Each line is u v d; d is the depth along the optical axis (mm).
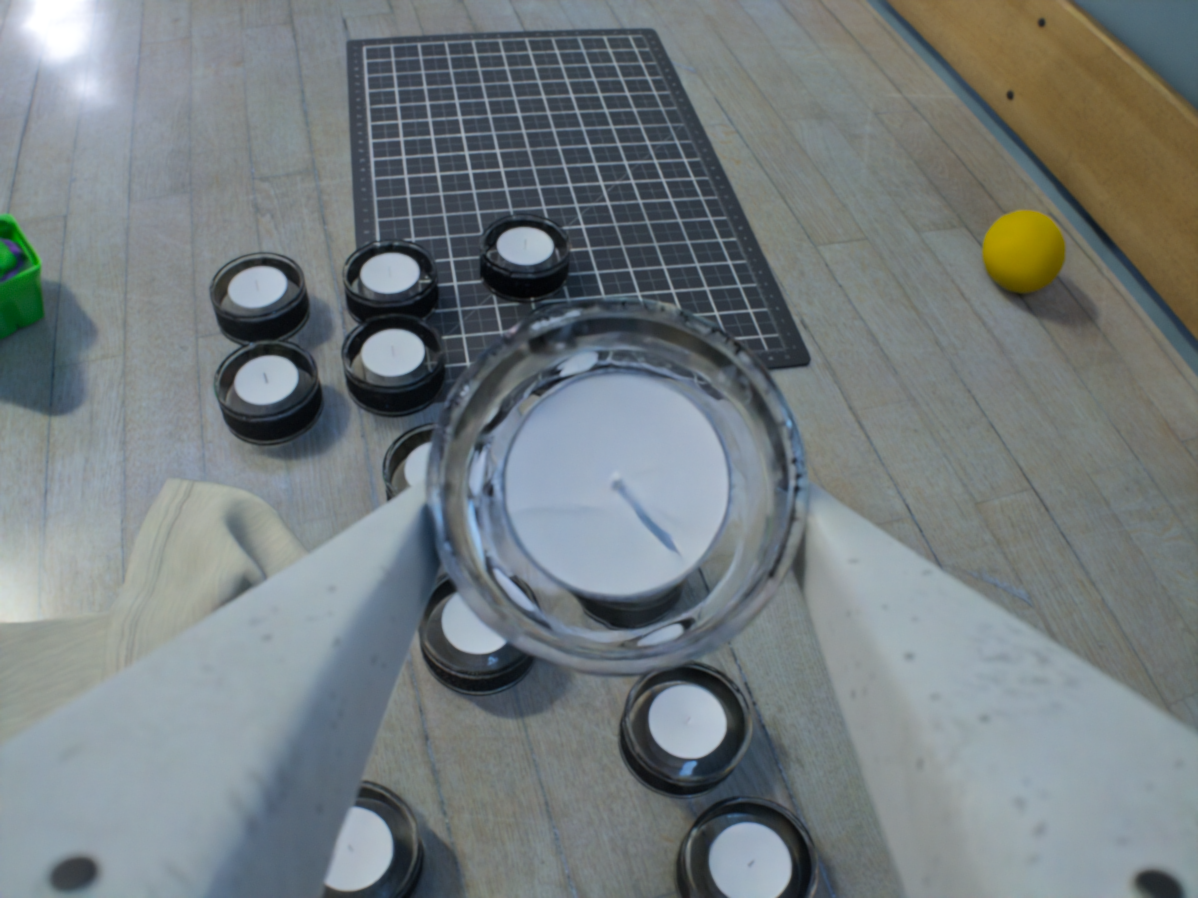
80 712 93
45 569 495
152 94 772
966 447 611
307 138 747
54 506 520
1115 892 68
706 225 718
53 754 85
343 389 592
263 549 513
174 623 451
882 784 108
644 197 731
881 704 110
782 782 465
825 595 142
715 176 757
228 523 497
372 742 122
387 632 130
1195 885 68
